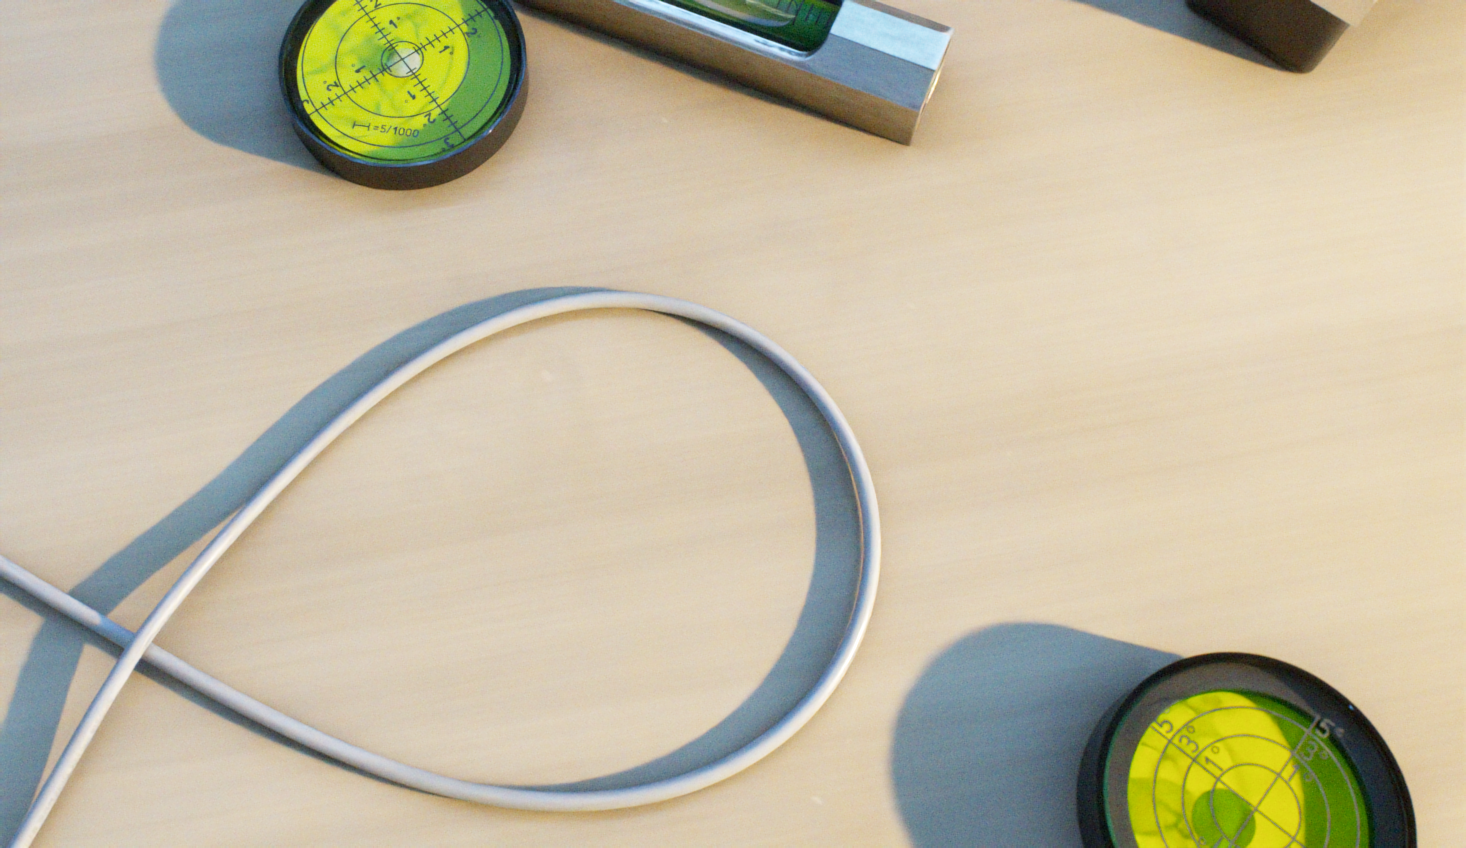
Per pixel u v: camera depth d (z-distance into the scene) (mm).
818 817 336
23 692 352
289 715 348
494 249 393
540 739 344
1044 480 364
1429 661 345
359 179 399
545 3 417
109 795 343
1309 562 355
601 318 385
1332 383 372
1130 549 357
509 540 363
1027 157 399
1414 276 382
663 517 364
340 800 341
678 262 390
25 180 405
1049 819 334
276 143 407
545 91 411
